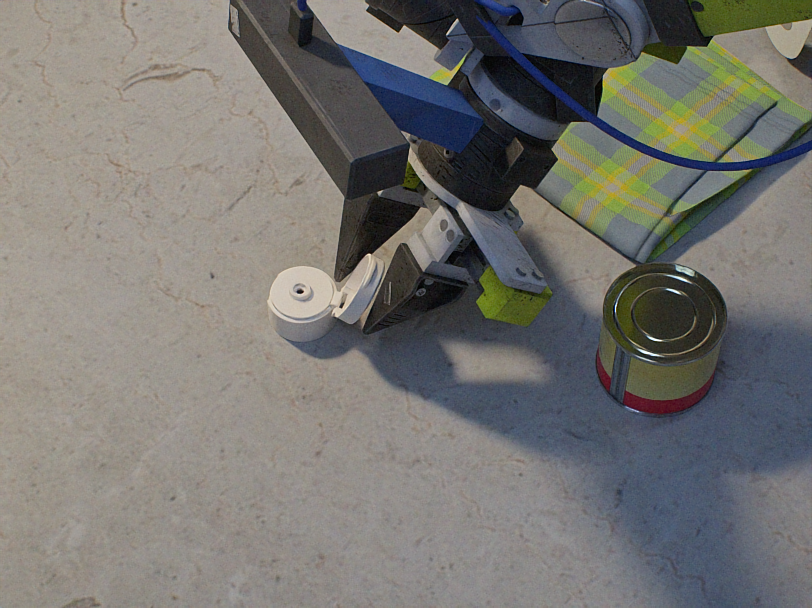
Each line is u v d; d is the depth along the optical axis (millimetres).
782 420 1020
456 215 979
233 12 909
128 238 1090
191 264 1079
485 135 957
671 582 965
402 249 982
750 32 1181
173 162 1122
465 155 963
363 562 972
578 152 1115
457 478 1000
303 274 1050
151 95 1151
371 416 1021
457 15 899
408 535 980
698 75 1149
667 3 848
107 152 1126
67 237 1090
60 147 1128
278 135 1133
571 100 913
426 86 934
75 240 1089
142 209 1102
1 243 1088
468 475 1001
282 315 1036
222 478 1000
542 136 957
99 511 988
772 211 1101
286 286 1045
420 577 967
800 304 1063
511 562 972
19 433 1015
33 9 1192
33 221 1097
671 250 1085
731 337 1051
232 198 1106
